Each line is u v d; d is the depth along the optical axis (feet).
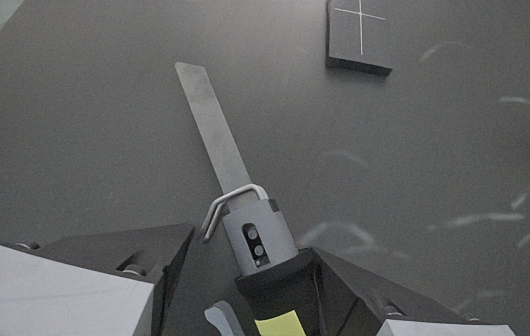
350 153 0.495
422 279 0.439
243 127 0.493
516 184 0.506
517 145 0.534
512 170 0.515
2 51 0.505
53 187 0.435
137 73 0.509
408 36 0.592
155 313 0.215
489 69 0.589
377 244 0.450
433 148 0.512
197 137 0.481
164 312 0.266
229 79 0.520
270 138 0.491
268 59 0.540
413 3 0.628
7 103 0.471
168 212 0.439
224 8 0.571
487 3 0.667
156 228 0.341
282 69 0.536
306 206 0.460
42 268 0.173
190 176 0.459
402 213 0.469
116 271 0.203
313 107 0.516
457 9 0.640
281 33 0.562
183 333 0.390
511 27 0.649
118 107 0.486
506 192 0.499
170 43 0.534
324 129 0.505
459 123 0.535
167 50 0.529
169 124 0.484
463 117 0.540
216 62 0.529
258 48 0.546
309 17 0.582
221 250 0.429
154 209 0.439
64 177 0.441
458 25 0.622
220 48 0.539
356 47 0.534
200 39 0.542
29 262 0.173
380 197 0.475
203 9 0.566
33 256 0.179
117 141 0.467
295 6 0.588
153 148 0.468
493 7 0.665
